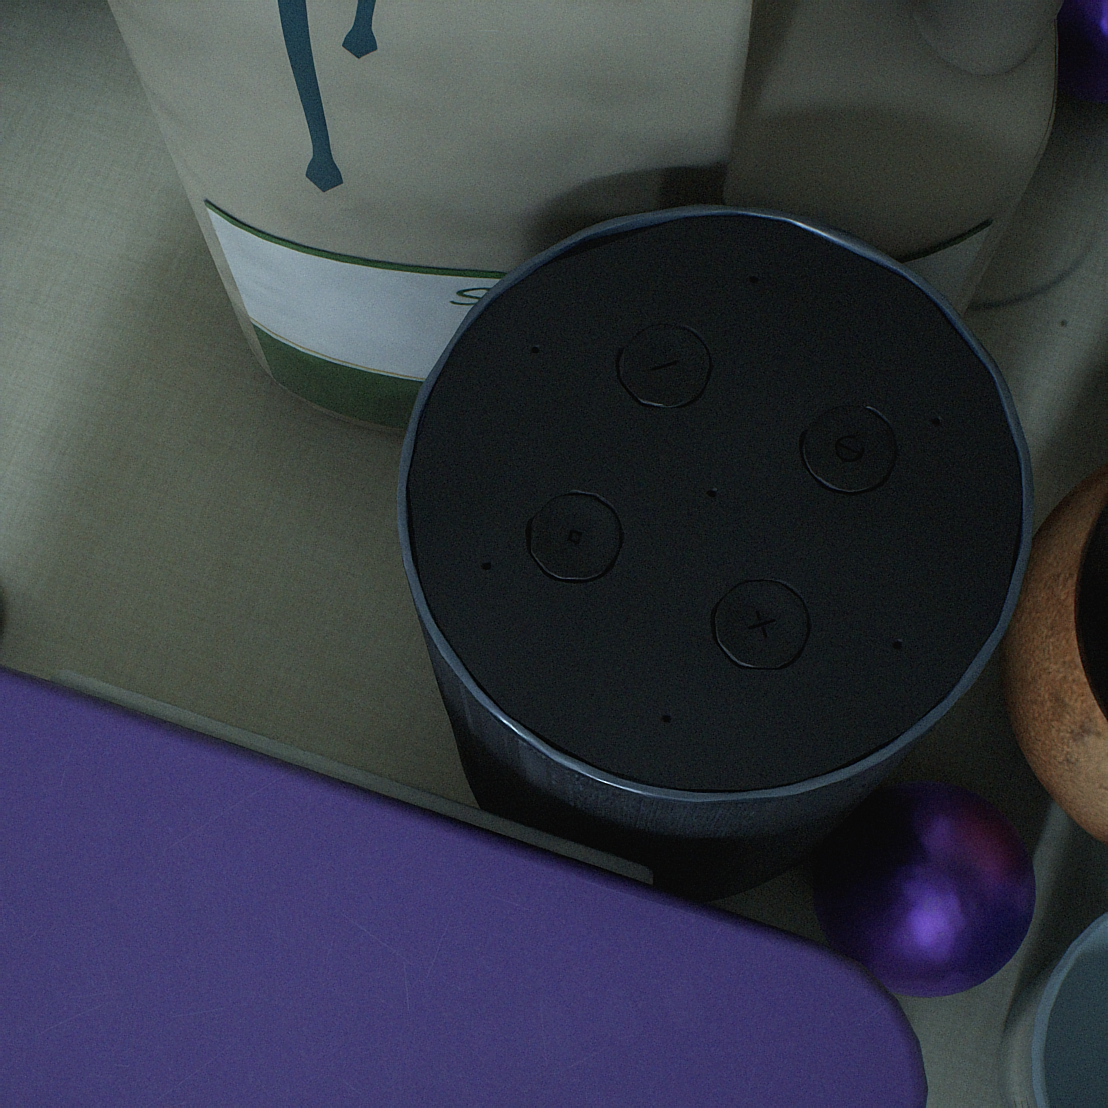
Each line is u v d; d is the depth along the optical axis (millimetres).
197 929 281
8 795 288
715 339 271
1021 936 364
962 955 358
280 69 275
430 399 272
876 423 266
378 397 399
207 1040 277
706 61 260
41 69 455
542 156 289
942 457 264
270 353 402
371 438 428
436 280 336
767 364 269
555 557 266
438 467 270
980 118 316
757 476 266
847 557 262
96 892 283
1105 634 329
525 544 267
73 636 424
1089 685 335
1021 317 421
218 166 317
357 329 365
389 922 279
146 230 444
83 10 458
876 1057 269
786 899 399
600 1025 273
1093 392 416
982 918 356
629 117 276
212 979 279
